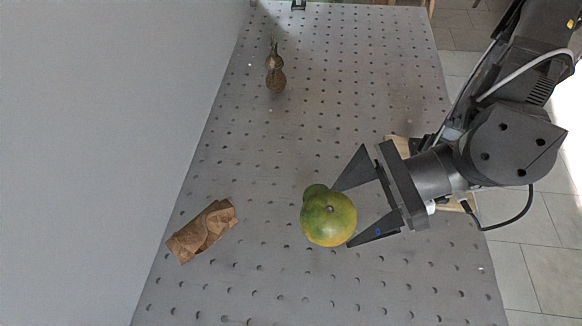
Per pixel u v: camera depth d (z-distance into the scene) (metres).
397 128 0.798
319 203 0.360
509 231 1.361
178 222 0.657
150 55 0.531
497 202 1.445
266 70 0.947
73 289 0.402
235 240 0.631
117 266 0.492
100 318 0.462
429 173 0.305
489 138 0.230
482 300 0.554
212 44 0.819
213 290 0.575
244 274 0.590
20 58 0.304
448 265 0.592
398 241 0.622
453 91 1.893
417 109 0.836
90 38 0.392
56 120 0.352
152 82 0.545
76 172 0.389
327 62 0.964
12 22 0.293
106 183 0.448
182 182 0.710
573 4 0.336
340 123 0.812
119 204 0.483
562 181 1.504
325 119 0.822
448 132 0.554
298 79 0.919
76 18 0.367
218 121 0.827
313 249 0.616
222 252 0.616
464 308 0.547
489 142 0.230
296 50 1.004
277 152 0.761
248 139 0.787
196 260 0.608
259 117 0.832
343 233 0.351
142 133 0.529
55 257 0.369
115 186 0.469
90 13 0.388
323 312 0.549
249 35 1.060
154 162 0.577
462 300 0.555
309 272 0.594
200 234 0.612
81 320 0.422
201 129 0.796
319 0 1.729
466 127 0.290
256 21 1.111
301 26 1.085
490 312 0.543
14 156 0.307
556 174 1.528
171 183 0.655
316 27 1.080
